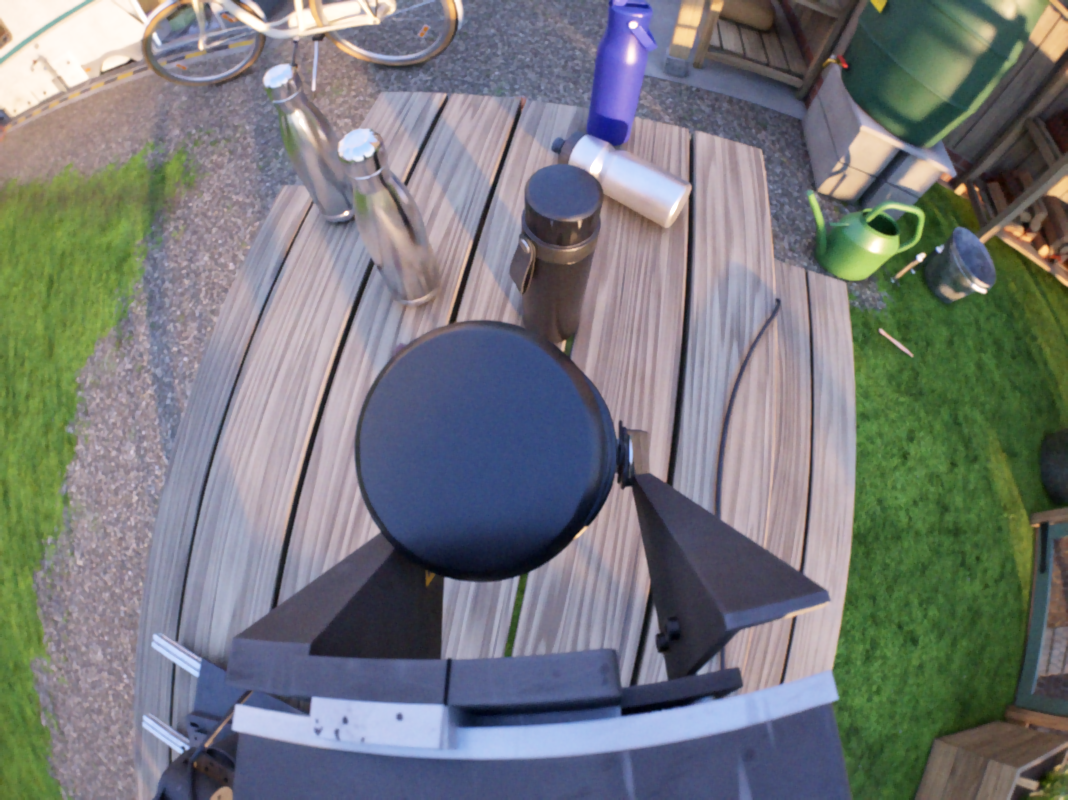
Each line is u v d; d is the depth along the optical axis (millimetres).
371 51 1846
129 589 1127
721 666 452
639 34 464
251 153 1643
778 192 1582
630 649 466
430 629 128
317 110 448
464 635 470
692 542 93
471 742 56
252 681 63
